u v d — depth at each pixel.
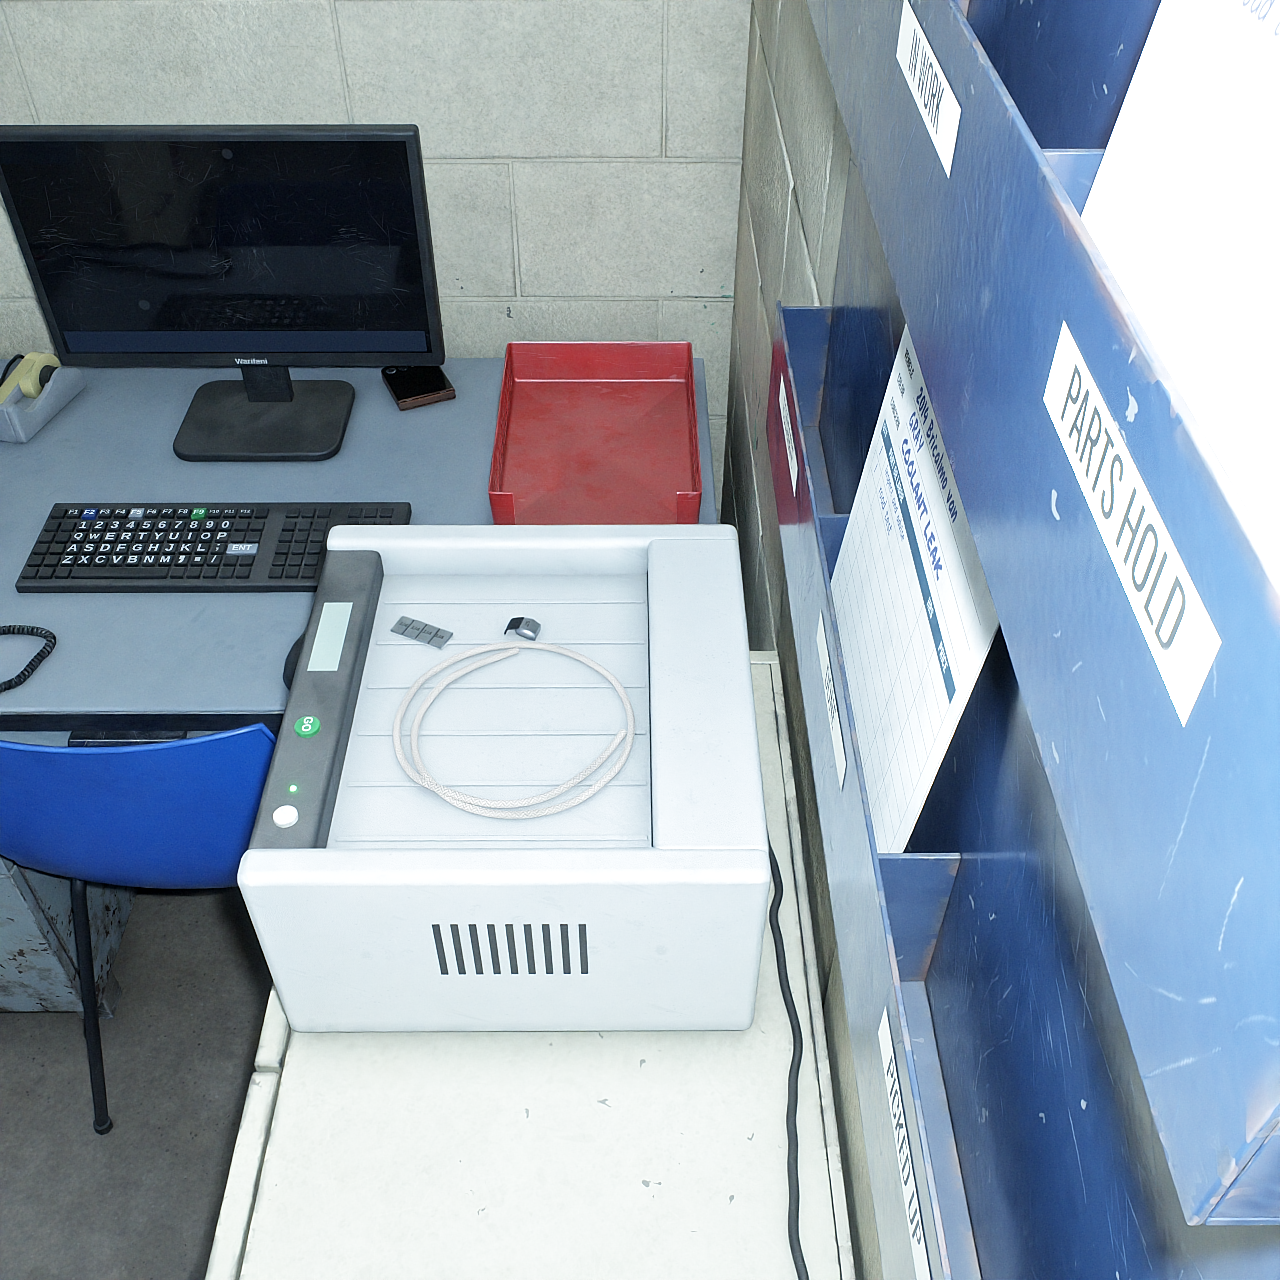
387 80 1.609
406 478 1.632
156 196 1.495
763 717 1.168
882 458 0.651
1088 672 0.286
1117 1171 0.374
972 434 0.383
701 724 0.891
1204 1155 0.229
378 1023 0.917
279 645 1.408
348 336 1.623
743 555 1.667
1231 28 0.268
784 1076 0.913
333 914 0.822
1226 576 0.220
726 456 1.958
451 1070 0.917
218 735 1.228
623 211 1.730
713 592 0.992
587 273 1.793
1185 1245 0.329
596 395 1.765
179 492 1.610
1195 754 0.232
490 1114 0.893
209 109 1.633
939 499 0.552
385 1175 0.862
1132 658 0.261
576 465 1.646
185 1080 1.822
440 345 1.636
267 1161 0.868
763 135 1.402
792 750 1.167
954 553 0.526
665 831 0.823
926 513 0.569
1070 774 0.298
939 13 0.422
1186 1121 0.236
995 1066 0.500
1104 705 0.277
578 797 0.881
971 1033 0.535
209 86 1.613
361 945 0.847
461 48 1.582
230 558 1.487
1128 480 0.262
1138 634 0.258
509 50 1.584
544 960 0.861
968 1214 0.539
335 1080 0.911
